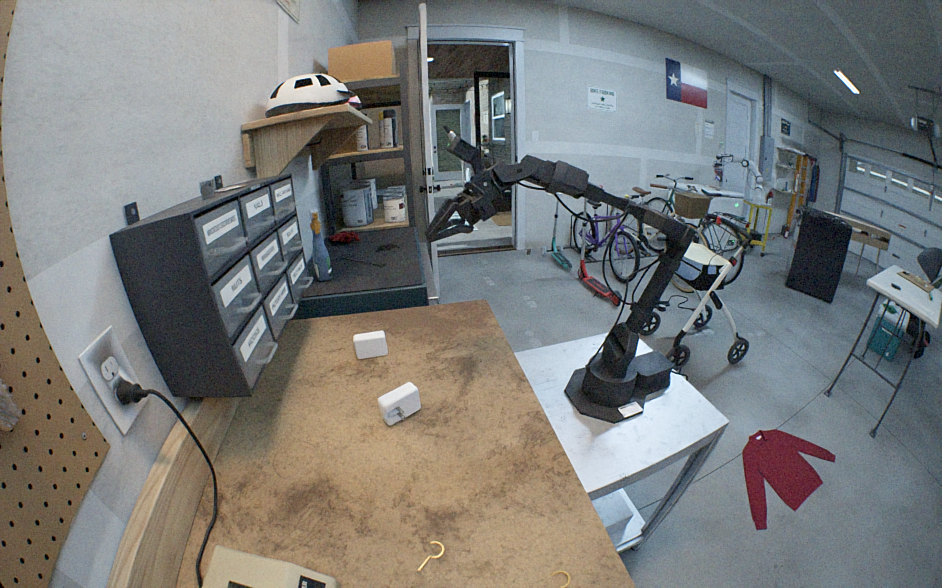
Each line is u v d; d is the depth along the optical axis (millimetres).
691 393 730
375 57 1364
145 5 224
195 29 387
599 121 3639
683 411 679
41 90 97
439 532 348
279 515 343
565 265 3416
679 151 3988
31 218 126
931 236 1946
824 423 1159
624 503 917
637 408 703
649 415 688
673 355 1832
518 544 329
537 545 325
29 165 111
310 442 476
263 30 708
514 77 3301
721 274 1611
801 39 1868
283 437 479
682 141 3935
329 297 910
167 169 400
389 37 2848
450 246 4275
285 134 739
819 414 1233
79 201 205
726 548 798
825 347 1777
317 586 233
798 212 2901
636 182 4053
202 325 347
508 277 3331
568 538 329
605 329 2398
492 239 4496
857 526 522
